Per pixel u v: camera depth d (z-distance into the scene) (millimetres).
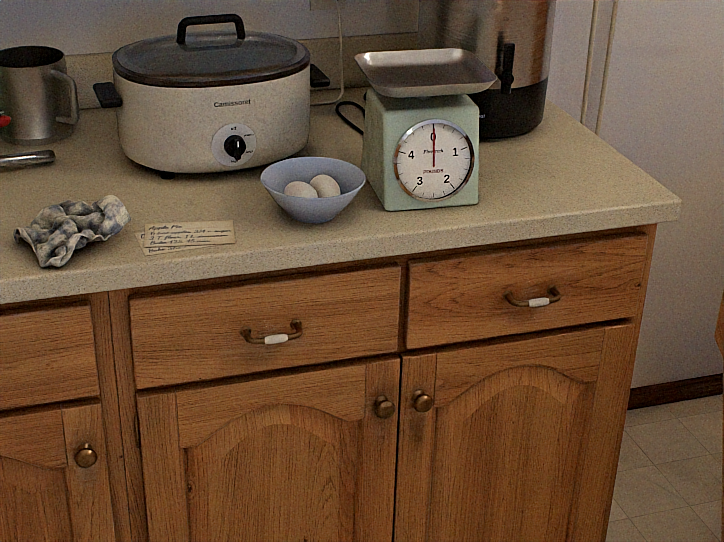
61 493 1692
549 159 1888
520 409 1879
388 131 1650
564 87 2349
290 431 1757
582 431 1954
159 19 2033
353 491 1863
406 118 1650
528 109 1941
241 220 1654
